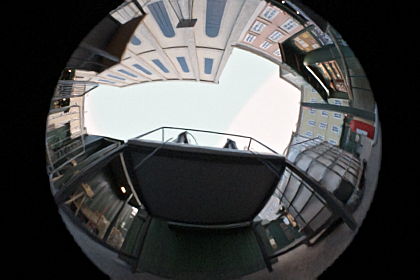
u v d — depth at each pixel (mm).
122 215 2105
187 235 1043
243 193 783
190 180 678
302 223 559
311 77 1529
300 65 1486
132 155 570
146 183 664
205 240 1006
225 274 422
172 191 707
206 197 755
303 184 702
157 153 551
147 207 762
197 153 596
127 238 555
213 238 1055
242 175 706
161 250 653
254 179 737
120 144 1697
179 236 990
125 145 497
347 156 351
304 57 1132
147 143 540
